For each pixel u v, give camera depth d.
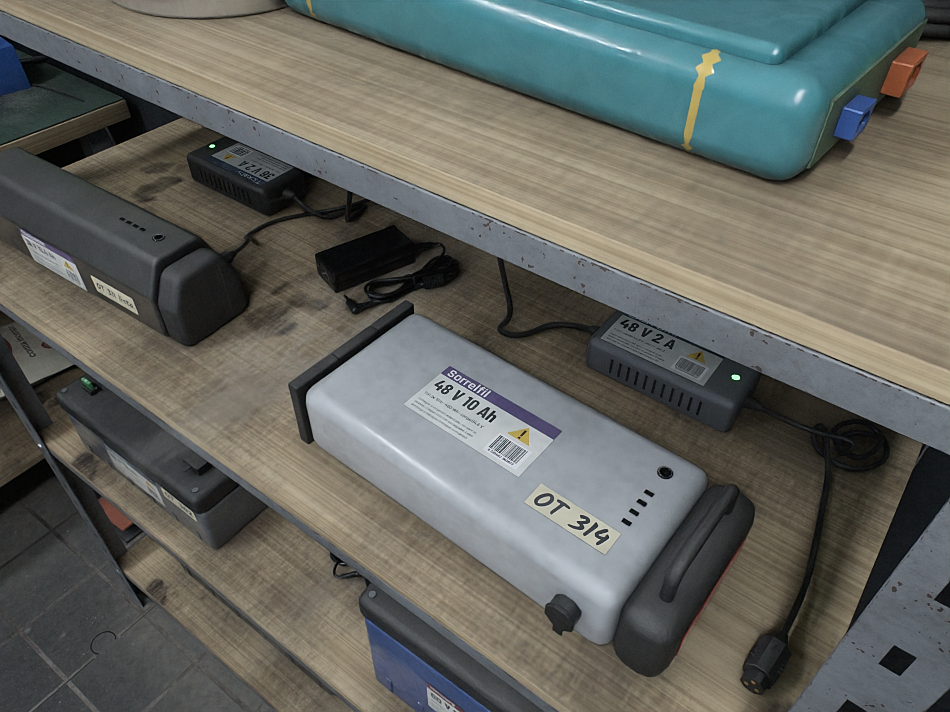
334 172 0.335
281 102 0.335
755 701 0.519
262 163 0.971
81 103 1.274
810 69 0.263
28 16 0.427
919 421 0.227
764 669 0.513
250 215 0.958
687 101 0.284
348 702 0.902
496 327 0.803
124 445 1.009
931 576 0.253
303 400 0.644
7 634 1.486
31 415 1.168
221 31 0.396
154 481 1.014
